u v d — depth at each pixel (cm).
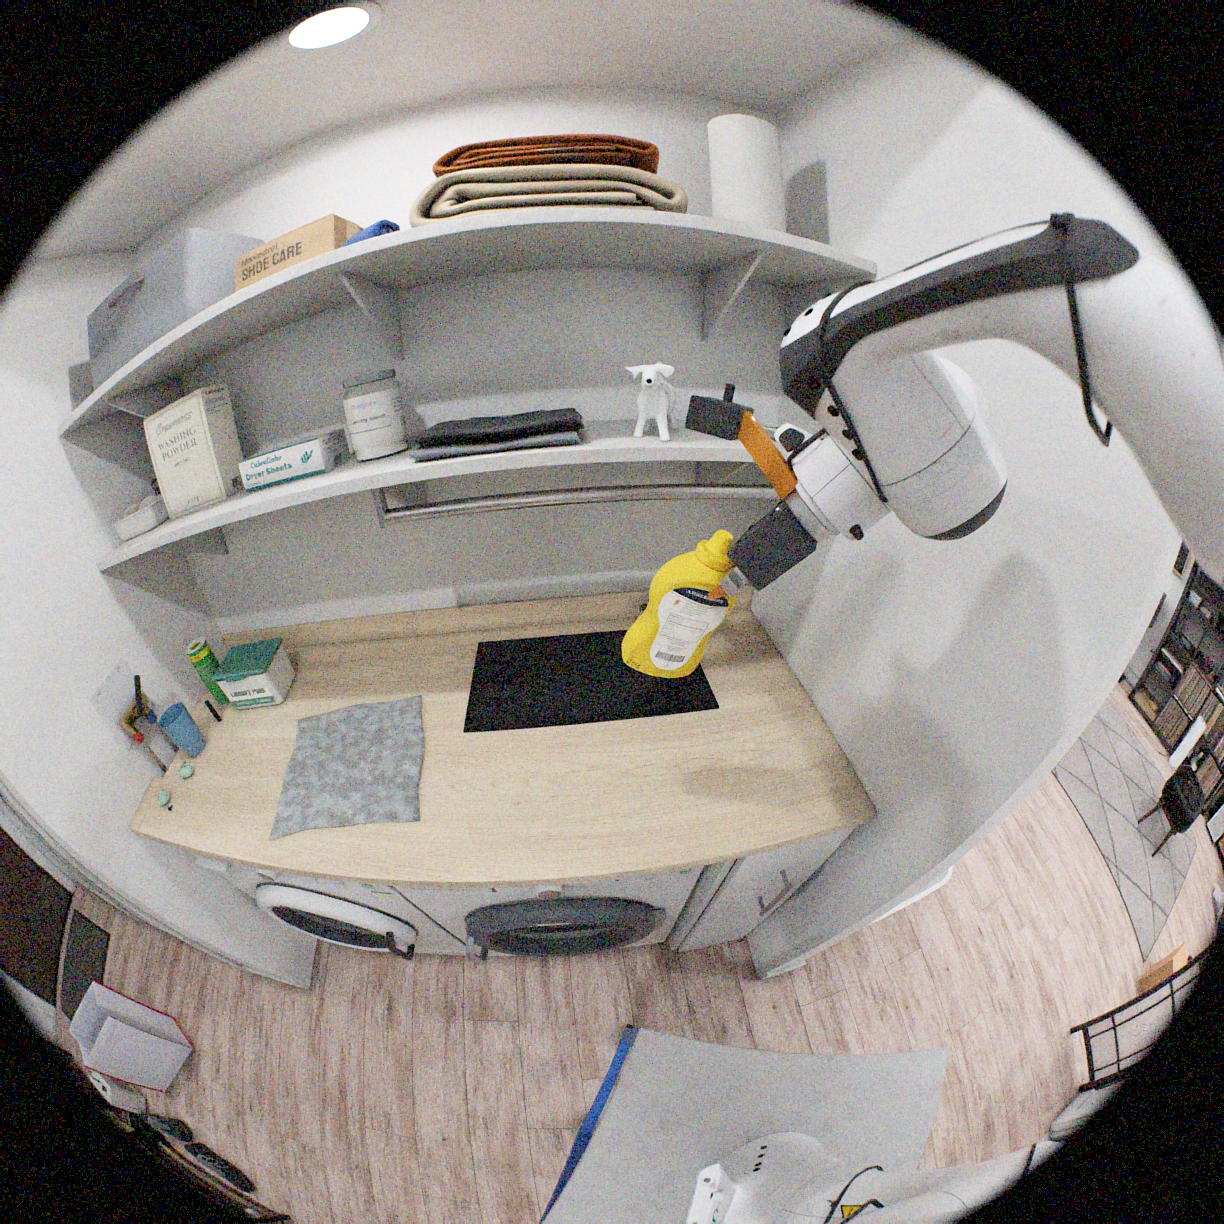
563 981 104.8
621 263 55.5
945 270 7.8
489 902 72.2
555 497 58.3
